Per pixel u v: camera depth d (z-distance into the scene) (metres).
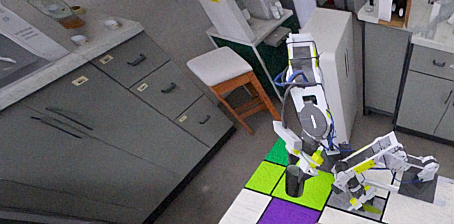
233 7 1.314
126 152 1.150
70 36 0.937
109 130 1.056
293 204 0.759
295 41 0.397
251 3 1.576
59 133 0.908
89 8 1.124
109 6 1.187
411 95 1.508
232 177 1.657
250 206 0.745
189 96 1.371
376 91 1.758
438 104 1.503
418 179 0.716
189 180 1.605
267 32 1.589
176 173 1.450
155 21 1.396
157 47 1.133
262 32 1.574
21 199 0.869
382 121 2.057
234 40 1.523
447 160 1.878
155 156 1.292
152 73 1.149
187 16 1.558
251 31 1.474
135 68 1.076
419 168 0.590
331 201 0.774
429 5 1.321
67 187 0.982
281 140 0.895
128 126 1.122
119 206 1.199
